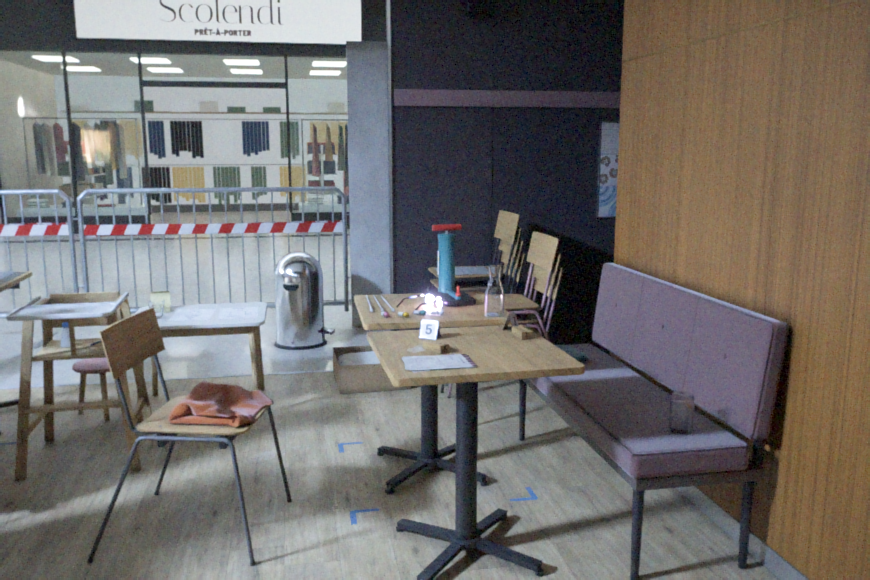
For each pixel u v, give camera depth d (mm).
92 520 2938
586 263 5123
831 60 2213
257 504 3069
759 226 2581
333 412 4145
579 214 5054
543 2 4767
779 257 2480
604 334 3618
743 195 2666
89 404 3336
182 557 2670
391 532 2843
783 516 2506
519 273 4481
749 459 2578
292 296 5392
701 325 2806
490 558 2661
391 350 2545
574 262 5106
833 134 2215
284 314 5435
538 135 4909
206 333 3988
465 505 2640
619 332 3464
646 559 2653
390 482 3177
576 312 5172
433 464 3348
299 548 2729
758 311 2603
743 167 2660
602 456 2684
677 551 2706
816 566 2353
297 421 4008
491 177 4901
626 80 3551
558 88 4880
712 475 2470
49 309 3249
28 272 4185
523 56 4803
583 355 3428
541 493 3164
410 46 4666
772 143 2496
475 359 2434
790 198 2416
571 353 3447
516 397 4393
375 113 5872
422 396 3323
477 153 4857
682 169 3073
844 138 2172
